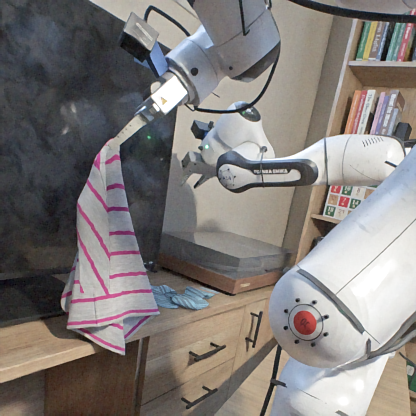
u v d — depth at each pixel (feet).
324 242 1.116
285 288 1.023
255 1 1.695
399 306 1.014
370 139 2.477
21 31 2.063
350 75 5.620
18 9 2.020
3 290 2.634
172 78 1.838
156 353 2.894
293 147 6.571
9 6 1.982
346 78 5.534
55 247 2.643
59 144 2.435
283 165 2.631
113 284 2.099
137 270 2.195
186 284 3.812
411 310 1.060
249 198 5.896
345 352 0.974
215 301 3.479
